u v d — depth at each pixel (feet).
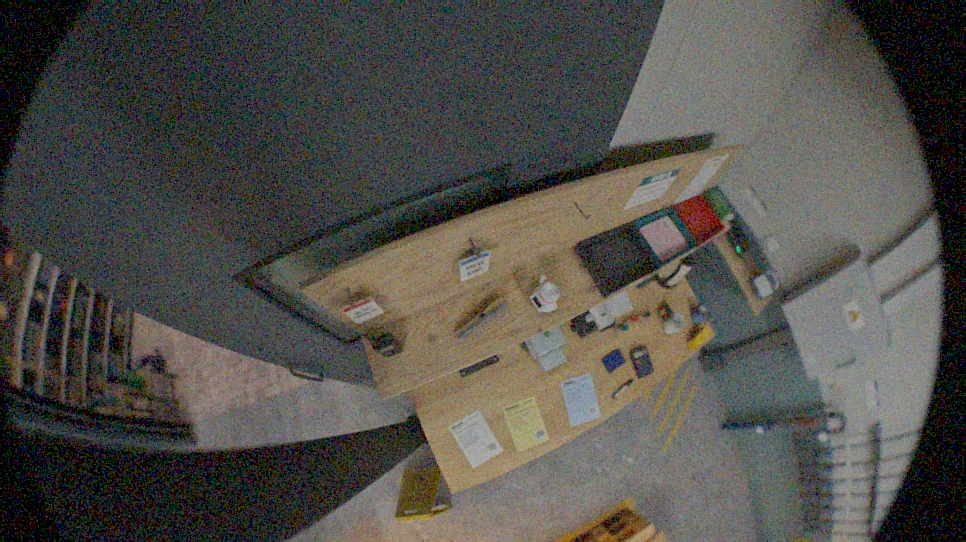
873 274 1.286
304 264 2.127
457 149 1.508
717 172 2.755
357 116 1.077
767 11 0.755
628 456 5.845
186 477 0.478
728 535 4.219
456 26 0.854
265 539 0.630
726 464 5.310
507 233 2.106
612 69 1.261
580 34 1.008
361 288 1.932
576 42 1.052
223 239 1.240
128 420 3.484
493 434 3.671
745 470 5.052
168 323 1.457
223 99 0.678
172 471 0.436
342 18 0.660
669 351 4.015
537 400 3.838
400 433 3.237
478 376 3.995
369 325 2.554
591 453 5.964
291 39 0.639
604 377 3.921
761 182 3.534
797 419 3.130
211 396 6.424
